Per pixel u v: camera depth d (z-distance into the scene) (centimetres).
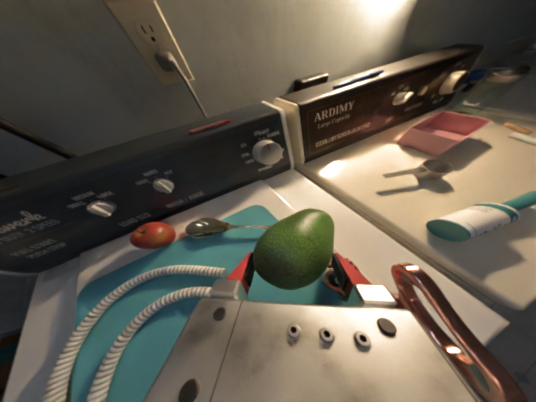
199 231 29.4
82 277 26.8
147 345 19.9
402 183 35.1
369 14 35.6
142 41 23.7
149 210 31.0
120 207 28.0
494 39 66.8
